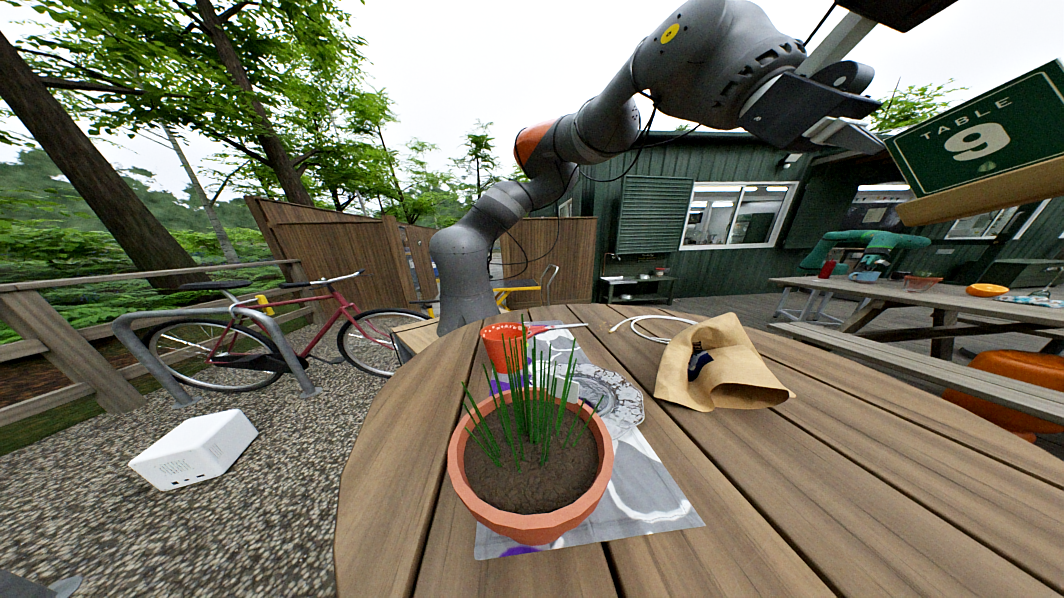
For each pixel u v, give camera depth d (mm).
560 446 168
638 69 318
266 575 652
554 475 148
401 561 160
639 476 212
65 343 1157
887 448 234
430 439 259
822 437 249
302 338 2320
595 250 3027
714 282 3421
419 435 265
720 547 163
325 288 2665
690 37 269
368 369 1511
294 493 866
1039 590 140
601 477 138
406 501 197
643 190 2611
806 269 2116
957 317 1513
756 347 450
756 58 255
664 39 285
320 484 896
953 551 158
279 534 744
